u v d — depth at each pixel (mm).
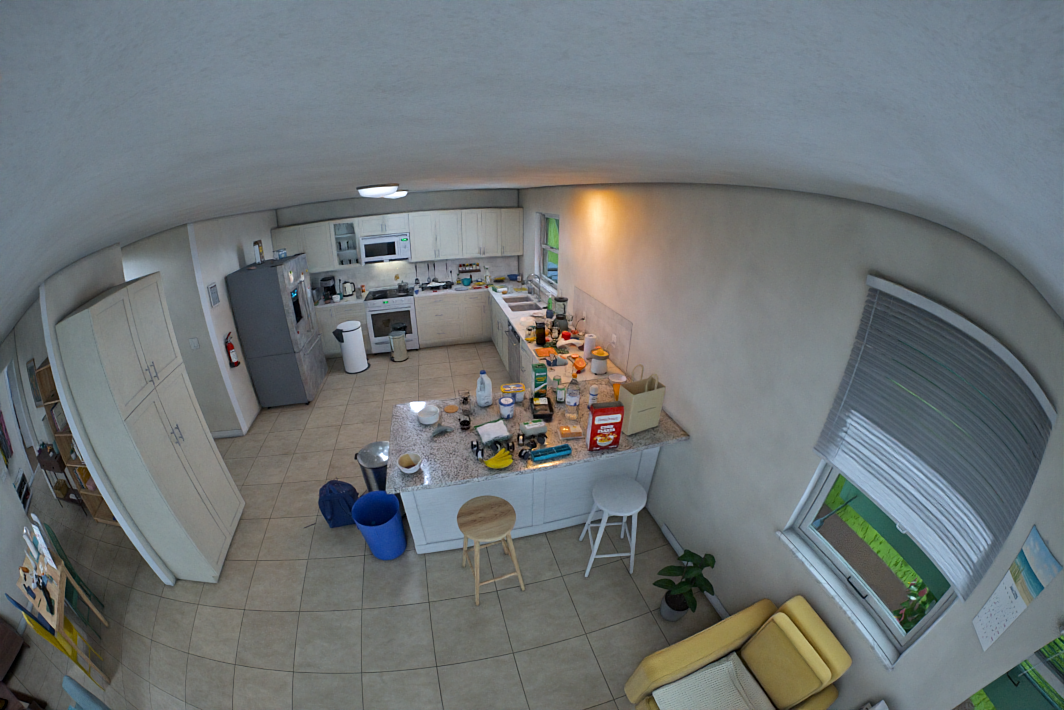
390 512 2508
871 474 997
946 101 76
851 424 1103
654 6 171
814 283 1251
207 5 71
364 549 2409
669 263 2248
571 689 1574
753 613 1380
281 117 386
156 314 1626
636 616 1982
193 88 181
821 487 1343
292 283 3719
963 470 582
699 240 1931
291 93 303
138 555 1752
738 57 224
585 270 3559
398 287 5596
